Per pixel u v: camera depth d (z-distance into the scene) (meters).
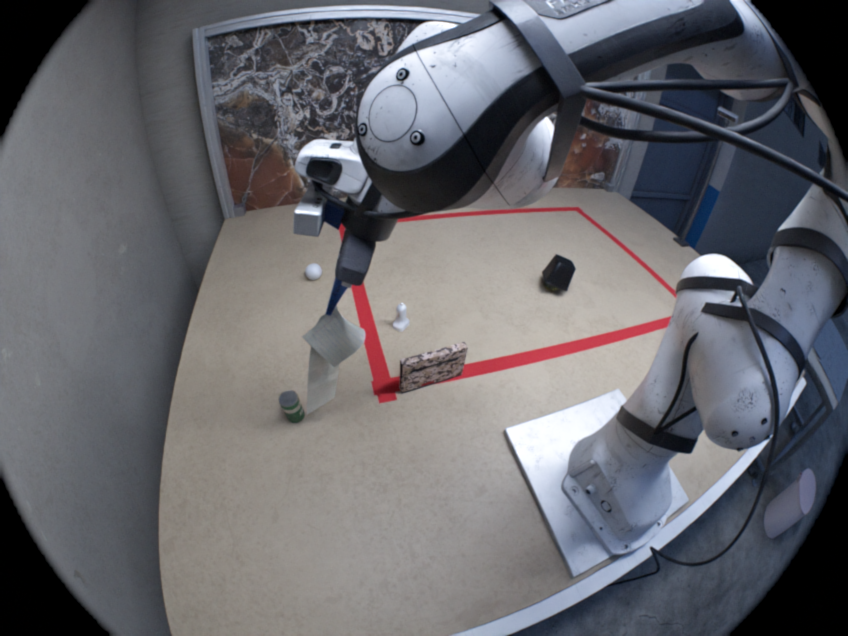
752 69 0.092
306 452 0.523
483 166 0.154
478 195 0.178
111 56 0.498
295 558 0.391
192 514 0.410
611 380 0.660
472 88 0.135
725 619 0.535
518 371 0.675
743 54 0.084
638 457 0.368
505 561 0.405
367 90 0.161
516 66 0.126
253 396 0.594
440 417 0.591
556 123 0.142
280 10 0.754
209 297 0.792
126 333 0.715
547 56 0.115
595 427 0.561
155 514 0.615
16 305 0.293
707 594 0.746
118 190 0.699
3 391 0.215
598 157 1.408
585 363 0.695
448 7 0.886
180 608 0.284
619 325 0.790
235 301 0.786
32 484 0.219
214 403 0.571
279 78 0.884
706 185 0.994
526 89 0.128
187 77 0.789
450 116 0.141
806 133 1.792
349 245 0.324
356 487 0.486
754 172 1.932
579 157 1.386
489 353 0.708
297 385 0.622
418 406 0.606
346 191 0.291
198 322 0.724
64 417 0.396
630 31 0.099
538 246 1.047
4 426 0.189
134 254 0.799
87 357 0.523
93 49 0.386
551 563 0.397
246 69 0.828
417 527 0.444
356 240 0.328
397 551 0.415
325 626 0.320
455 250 0.996
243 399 0.586
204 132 0.937
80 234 0.526
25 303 0.323
